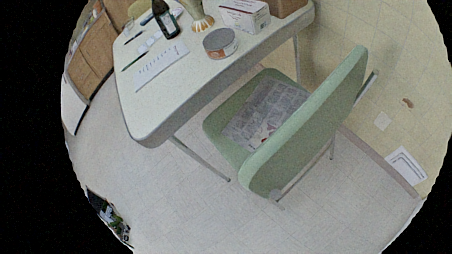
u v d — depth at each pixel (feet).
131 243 2.291
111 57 5.539
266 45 1.587
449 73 0.673
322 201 2.824
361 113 2.600
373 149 2.859
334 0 1.667
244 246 2.547
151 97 1.426
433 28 0.705
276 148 0.821
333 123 1.308
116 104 5.049
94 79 5.220
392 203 2.327
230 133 2.182
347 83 1.058
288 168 1.116
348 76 1.005
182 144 1.870
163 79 1.510
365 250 1.843
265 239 2.593
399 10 1.055
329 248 2.217
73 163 3.954
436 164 1.245
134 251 2.019
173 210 3.071
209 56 1.508
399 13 1.081
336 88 0.946
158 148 3.920
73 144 4.626
